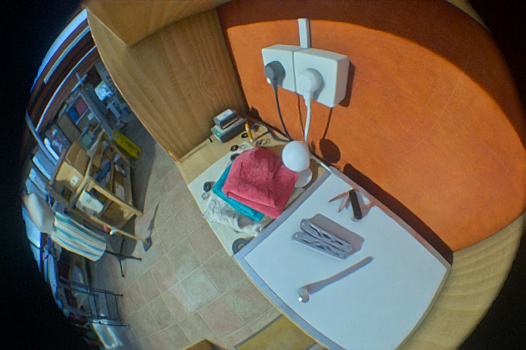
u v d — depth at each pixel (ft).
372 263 0.676
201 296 2.895
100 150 3.364
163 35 0.771
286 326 2.327
